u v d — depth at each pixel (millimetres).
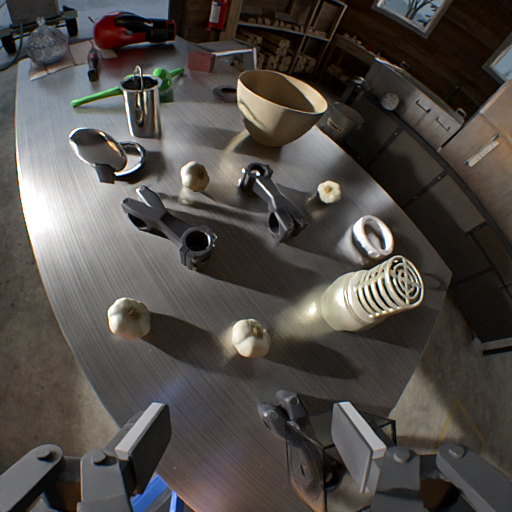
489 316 1308
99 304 228
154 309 246
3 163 1049
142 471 52
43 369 705
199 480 169
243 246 318
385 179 1601
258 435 209
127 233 278
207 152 387
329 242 366
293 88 419
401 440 969
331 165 474
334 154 502
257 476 184
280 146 454
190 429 195
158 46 607
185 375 222
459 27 1479
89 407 709
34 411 601
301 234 357
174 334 240
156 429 70
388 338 313
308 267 332
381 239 407
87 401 718
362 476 51
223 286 283
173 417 197
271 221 342
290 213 317
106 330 218
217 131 424
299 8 2086
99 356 202
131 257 265
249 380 238
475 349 1466
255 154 419
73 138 215
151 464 59
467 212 1196
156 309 247
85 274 237
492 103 763
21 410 575
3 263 822
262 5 1835
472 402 1204
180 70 500
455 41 1632
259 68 2319
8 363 642
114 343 214
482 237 1171
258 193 345
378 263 378
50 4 1494
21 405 586
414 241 443
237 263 303
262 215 353
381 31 2232
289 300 299
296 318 290
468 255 1310
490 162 942
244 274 299
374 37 2365
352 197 442
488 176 990
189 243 282
